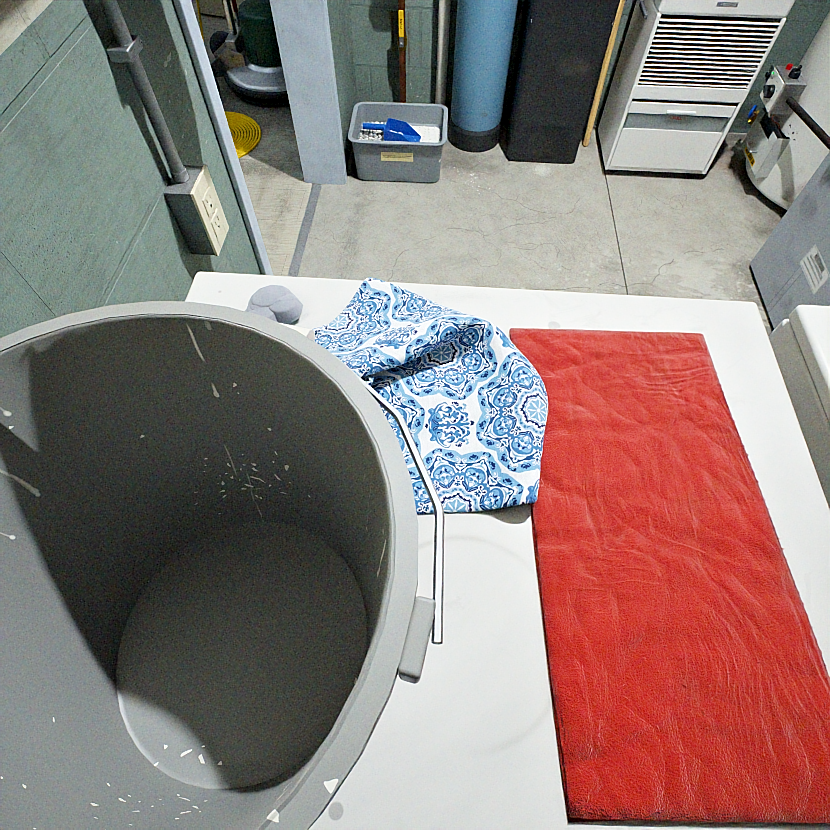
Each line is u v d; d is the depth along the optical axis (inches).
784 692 14.11
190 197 29.95
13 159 19.48
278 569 15.78
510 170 83.01
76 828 9.20
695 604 15.29
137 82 25.70
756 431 18.49
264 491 14.95
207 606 15.22
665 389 19.19
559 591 15.42
